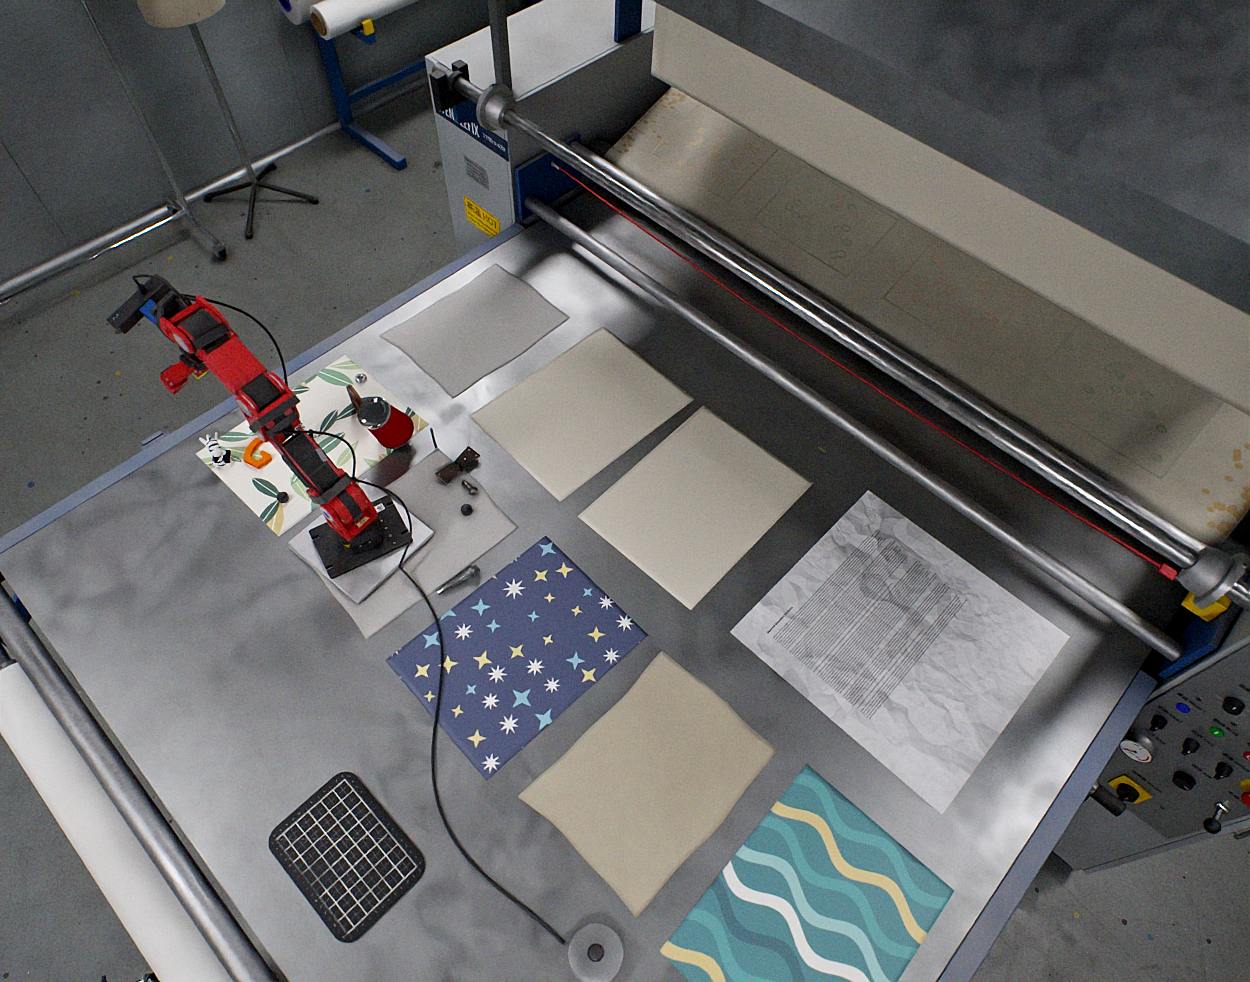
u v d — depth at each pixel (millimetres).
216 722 1512
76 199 3383
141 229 3603
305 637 1607
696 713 1549
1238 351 1493
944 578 1723
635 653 1611
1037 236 1633
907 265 1995
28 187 3227
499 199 2284
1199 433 1737
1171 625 1752
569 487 1815
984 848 1437
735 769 1496
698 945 1341
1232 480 1693
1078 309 1663
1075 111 1083
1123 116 1060
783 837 1436
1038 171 1126
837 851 1426
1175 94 1036
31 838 2266
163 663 1569
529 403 1939
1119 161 1060
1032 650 1641
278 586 1664
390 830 1418
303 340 3285
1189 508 1692
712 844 1426
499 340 2043
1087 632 1667
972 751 1528
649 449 1879
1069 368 1836
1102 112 1070
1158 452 1740
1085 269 1604
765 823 1447
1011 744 1538
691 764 1498
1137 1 1056
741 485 1833
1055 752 1533
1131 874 2309
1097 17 1075
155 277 1431
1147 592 1721
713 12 1345
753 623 1653
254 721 1515
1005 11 1123
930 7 1165
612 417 1924
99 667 1561
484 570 1698
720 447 1887
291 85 3757
